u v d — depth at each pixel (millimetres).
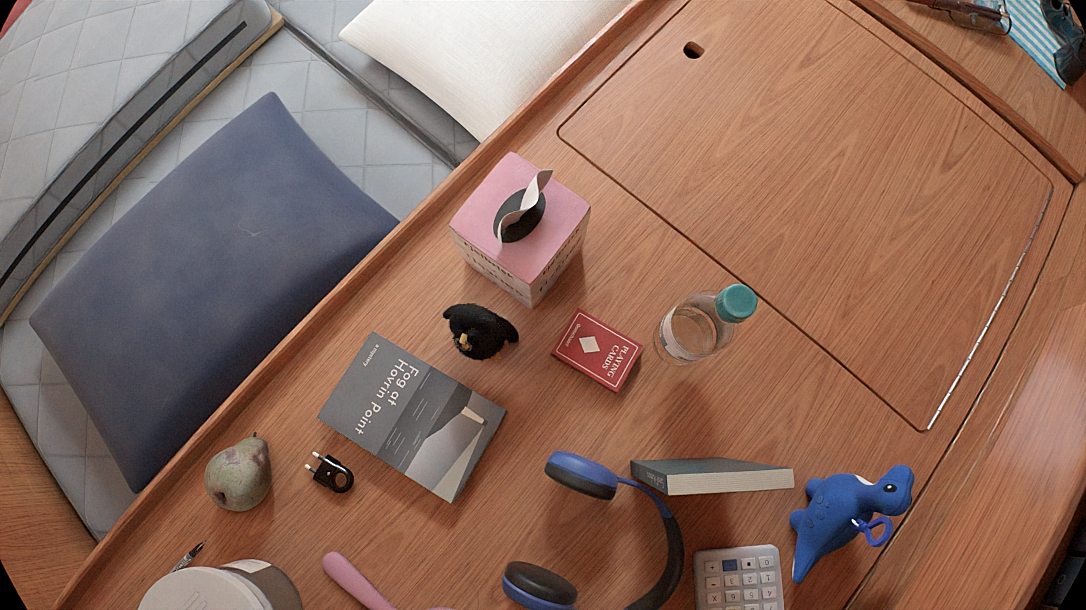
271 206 723
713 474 423
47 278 833
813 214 679
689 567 573
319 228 730
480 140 821
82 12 829
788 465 600
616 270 660
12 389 785
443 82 813
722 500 591
